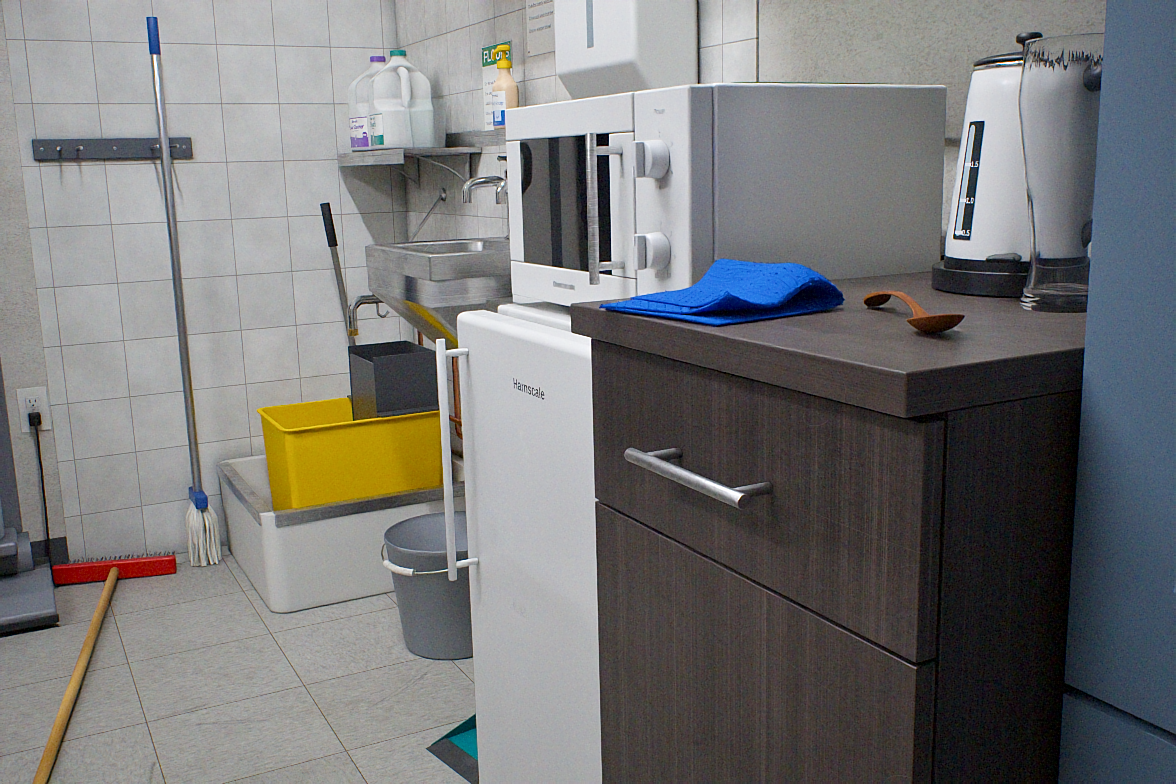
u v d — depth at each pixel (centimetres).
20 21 274.7
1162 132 68.5
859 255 127.5
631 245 127.4
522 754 152.1
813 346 79.7
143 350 300.1
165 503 309.2
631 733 111.8
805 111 120.8
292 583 267.1
